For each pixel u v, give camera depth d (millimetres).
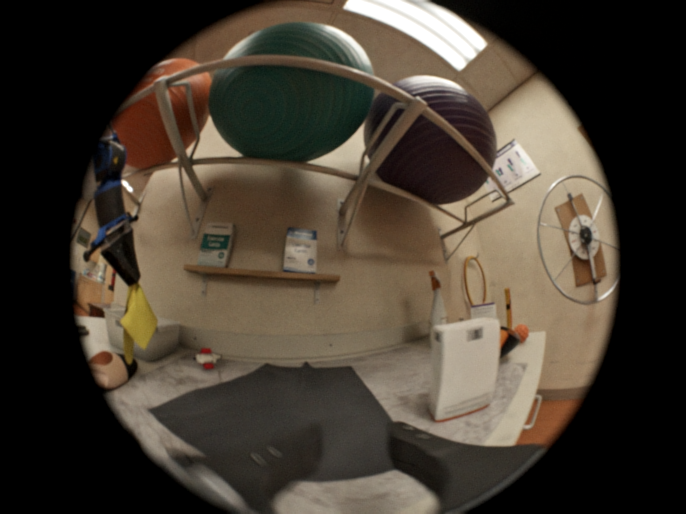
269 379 255
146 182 1031
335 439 110
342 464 70
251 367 305
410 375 278
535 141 380
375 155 359
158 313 282
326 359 433
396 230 740
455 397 117
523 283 742
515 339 174
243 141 272
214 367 245
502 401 90
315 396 214
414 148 386
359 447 96
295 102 203
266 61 99
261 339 406
